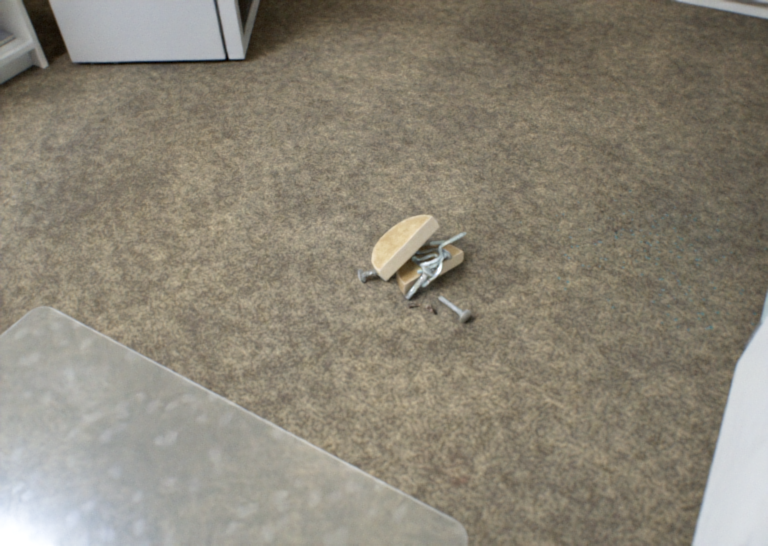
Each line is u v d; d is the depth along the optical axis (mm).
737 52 1749
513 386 1063
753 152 1459
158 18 1680
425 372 1086
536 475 960
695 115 1560
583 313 1162
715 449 980
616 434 1001
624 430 1005
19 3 1662
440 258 1176
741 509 673
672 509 921
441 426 1018
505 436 1003
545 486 948
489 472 965
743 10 1887
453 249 1241
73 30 1704
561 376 1074
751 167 1424
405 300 1192
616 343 1116
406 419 1027
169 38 1718
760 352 876
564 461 973
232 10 1664
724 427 916
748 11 1883
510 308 1173
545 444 993
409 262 1219
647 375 1071
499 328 1144
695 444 986
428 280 1183
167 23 1689
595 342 1118
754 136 1498
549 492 942
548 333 1134
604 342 1118
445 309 1176
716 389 1050
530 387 1061
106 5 1656
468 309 1174
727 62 1716
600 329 1137
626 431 1004
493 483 953
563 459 975
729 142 1486
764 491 620
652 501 929
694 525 905
